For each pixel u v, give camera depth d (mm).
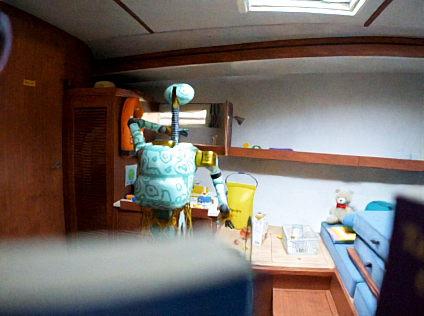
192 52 2212
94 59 2604
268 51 1966
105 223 2185
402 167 1830
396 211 127
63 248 58
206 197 2214
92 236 2220
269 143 2494
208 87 2857
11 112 1600
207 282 53
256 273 58
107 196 2163
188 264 56
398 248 123
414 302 107
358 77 2243
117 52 2486
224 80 2809
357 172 2130
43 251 55
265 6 1566
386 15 1383
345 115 2243
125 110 2157
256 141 2552
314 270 1577
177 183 1425
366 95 2184
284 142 2435
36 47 1758
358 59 1812
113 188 2150
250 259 59
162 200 1418
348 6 1364
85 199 2198
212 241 68
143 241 66
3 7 1489
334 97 2312
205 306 53
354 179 2140
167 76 2817
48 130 1970
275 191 2427
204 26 1993
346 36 1737
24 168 1740
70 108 2169
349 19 1548
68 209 2235
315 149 2304
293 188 2362
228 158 2657
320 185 2262
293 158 2213
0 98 1500
